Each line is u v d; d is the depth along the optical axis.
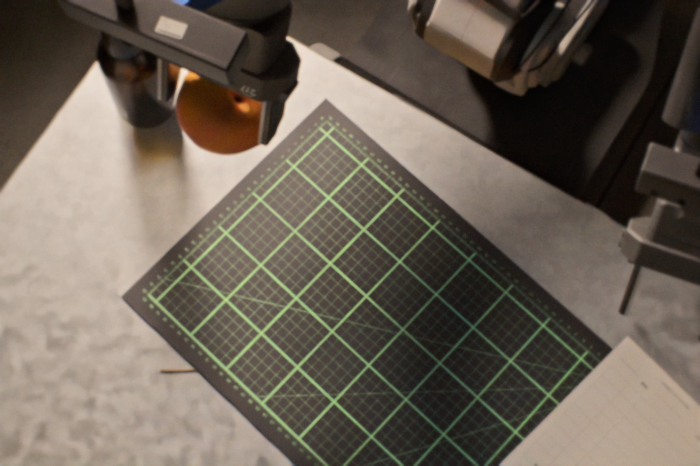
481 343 1.208
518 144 2.010
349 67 2.020
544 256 1.240
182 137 1.275
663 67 2.244
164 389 1.193
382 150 1.270
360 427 1.181
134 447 1.175
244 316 1.213
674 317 1.222
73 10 0.772
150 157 1.267
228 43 0.754
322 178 1.260
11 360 1.199
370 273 1.229
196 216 1.248
